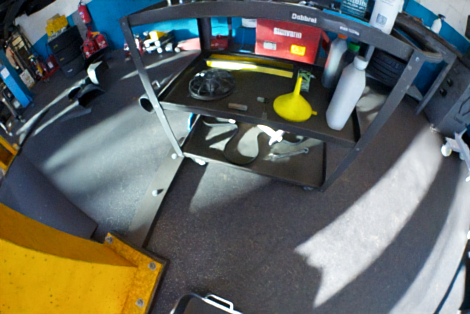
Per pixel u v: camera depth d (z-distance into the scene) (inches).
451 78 32.84
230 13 11.50
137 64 18.00
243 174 39.29
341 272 26.86
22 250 6.38
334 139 19.84
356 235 30.55
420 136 45.49
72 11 64.56
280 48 48.27
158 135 46.26
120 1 63.43
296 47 46.24
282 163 34.43
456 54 23.13
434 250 24.60
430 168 37.94
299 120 22.28
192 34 80.31
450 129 41.12
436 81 36.91
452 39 28.72
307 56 47.51
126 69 72.59
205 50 33.12
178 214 34.48
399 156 40.86
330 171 39.08
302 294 25.43
